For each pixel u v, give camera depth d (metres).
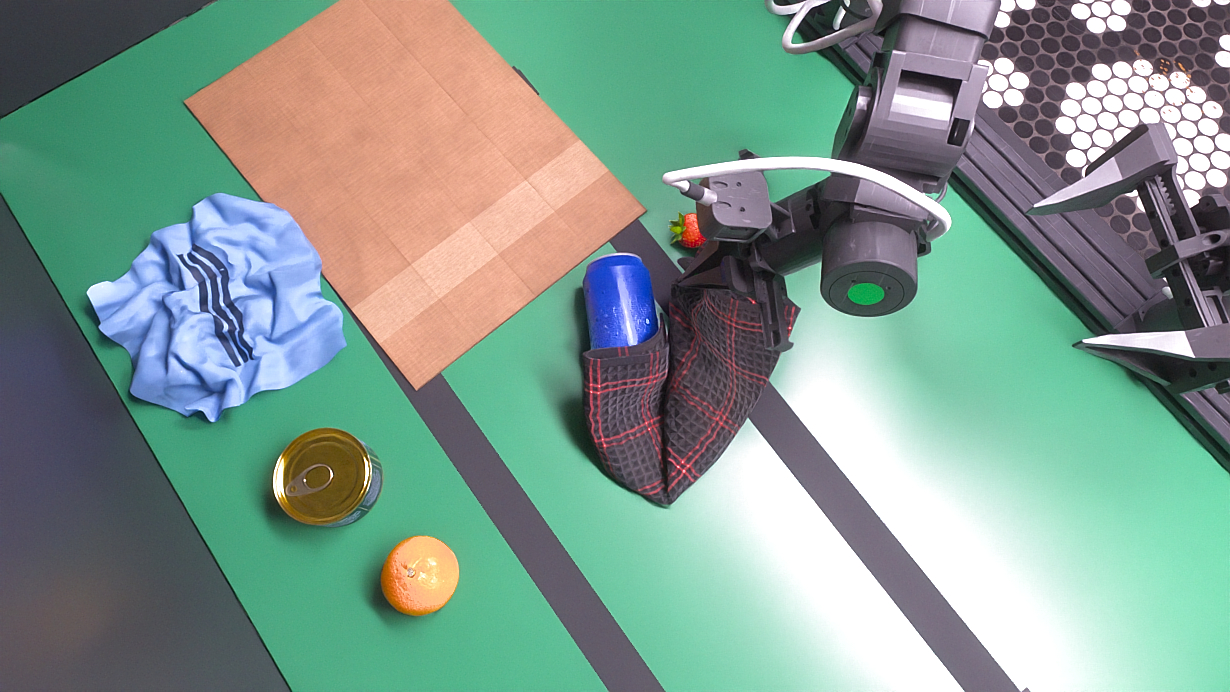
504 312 0.789
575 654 0.701
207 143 0.847
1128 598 0.717
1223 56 1.747
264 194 0.825
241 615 0.700
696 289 0.714
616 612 0.711
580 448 0.754
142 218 0.821
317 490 0.697
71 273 0.803
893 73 0.480
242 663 0.645
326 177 0.831
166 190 0.830
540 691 0.692
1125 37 1.760
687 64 0.879
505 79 0.867
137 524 0.635
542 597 0.715
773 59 0.881
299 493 0.697
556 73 0.875
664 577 0.720
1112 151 0.520
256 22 0.892
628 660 0.700
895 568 0.724
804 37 0.890
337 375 0.774
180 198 0.828
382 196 0.825
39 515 0.524
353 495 0.698
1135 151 0.491
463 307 0.790
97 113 0.857
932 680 0.697
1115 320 0.762
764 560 0.725
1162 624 0.711
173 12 0.880
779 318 0.614
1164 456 0.755
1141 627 0.710
